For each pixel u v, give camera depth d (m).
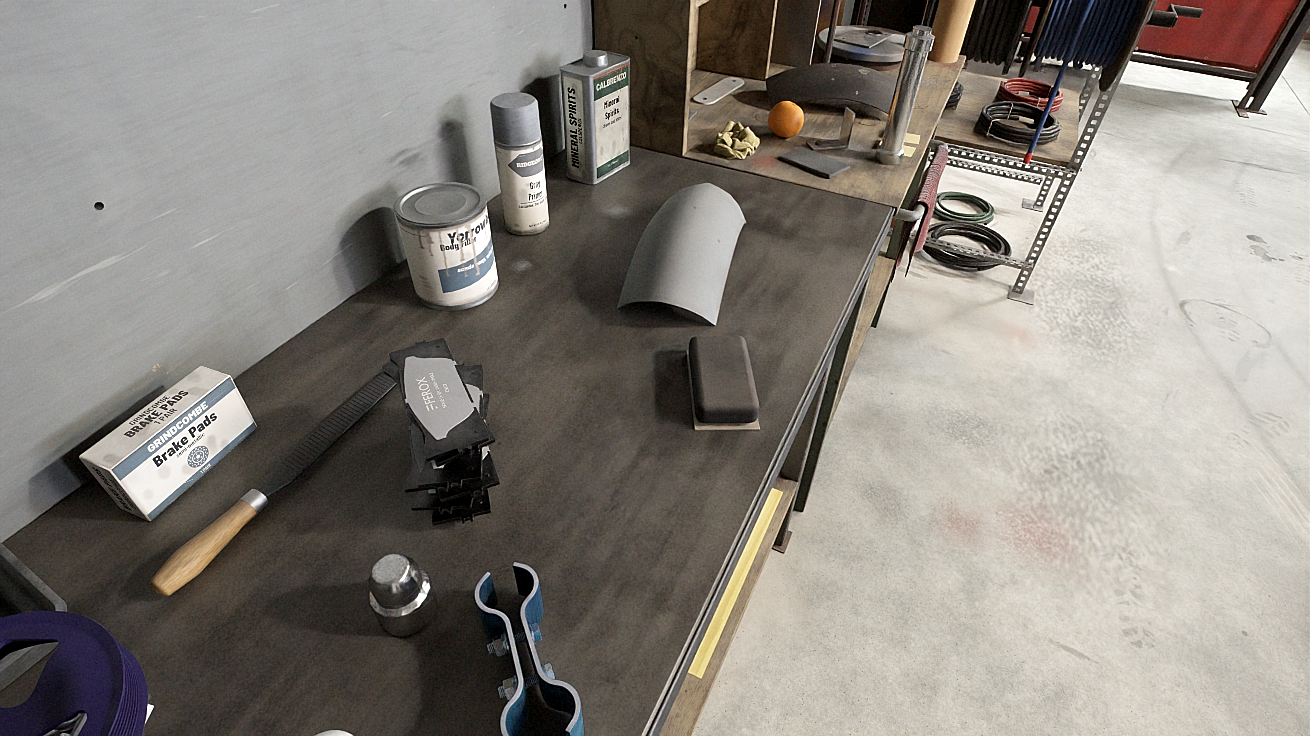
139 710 0.381
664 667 0.526
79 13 0.529
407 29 0.832
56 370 0.595
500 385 0.763
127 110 0.582
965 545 1.691
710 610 0.571
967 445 1.946
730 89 1.537
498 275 0.927
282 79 0.704
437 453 0.540
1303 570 1.652
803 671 1.444
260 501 0.617
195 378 0.652
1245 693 1.422
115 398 0.650
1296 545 1.707
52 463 0.615
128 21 0.562
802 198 1.115
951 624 1.531
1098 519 1.758
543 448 0.694
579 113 1.062
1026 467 1.888
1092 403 2.089
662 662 0.529
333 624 0.546
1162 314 2.453
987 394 2.110
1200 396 2.124
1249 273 2.678
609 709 0.502
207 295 0.703
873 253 0.995
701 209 0.902
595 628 0.549
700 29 1.592
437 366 0.617
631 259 0.965
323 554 0.595
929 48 1.132
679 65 1.171
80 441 0.632
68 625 0.393
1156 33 4.064
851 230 1.040
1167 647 1.497
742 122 1.405
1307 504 1.807
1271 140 3.728
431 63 0.885
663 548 0.607
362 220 0.863
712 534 0.620
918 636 1.508
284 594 0.565
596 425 0.720
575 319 0.857
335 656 0.527
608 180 1.149
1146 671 1.455
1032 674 1.447
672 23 1.132
